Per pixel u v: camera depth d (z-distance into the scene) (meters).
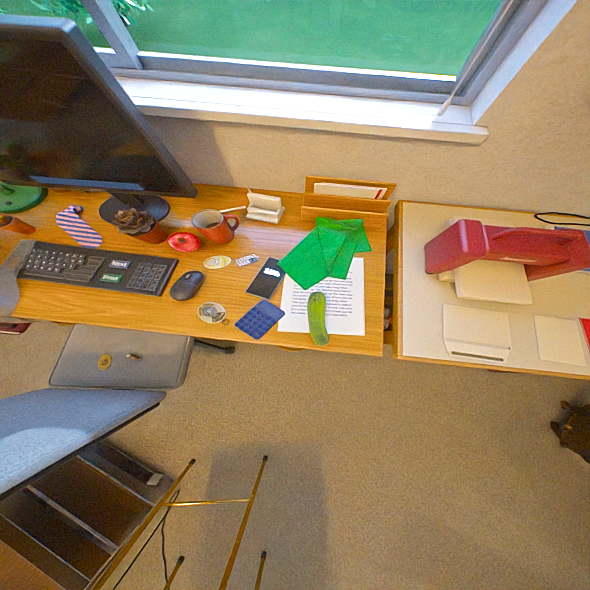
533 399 1.111
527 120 0.402
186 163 0.606
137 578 0.843
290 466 0.986
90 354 0.726
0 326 1.129
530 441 1.041
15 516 0.788
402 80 0.435
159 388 0.707
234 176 0.638
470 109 0.440
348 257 0.574
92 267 0.530
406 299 0.525
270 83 0.442
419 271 0.554
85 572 0.738
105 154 0.397
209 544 0.883
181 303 0.520
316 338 0.461
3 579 0.544
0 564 0.553
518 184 0.554
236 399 1.085
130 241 0.583
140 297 0.523
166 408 1.064
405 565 0.871
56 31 0.230
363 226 0.607
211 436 1.023
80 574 0.573
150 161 0.406
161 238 0.566
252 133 0.490
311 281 0.545
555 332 0.499
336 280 0.550
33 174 0.472
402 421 1.062
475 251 0.411
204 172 0.635
